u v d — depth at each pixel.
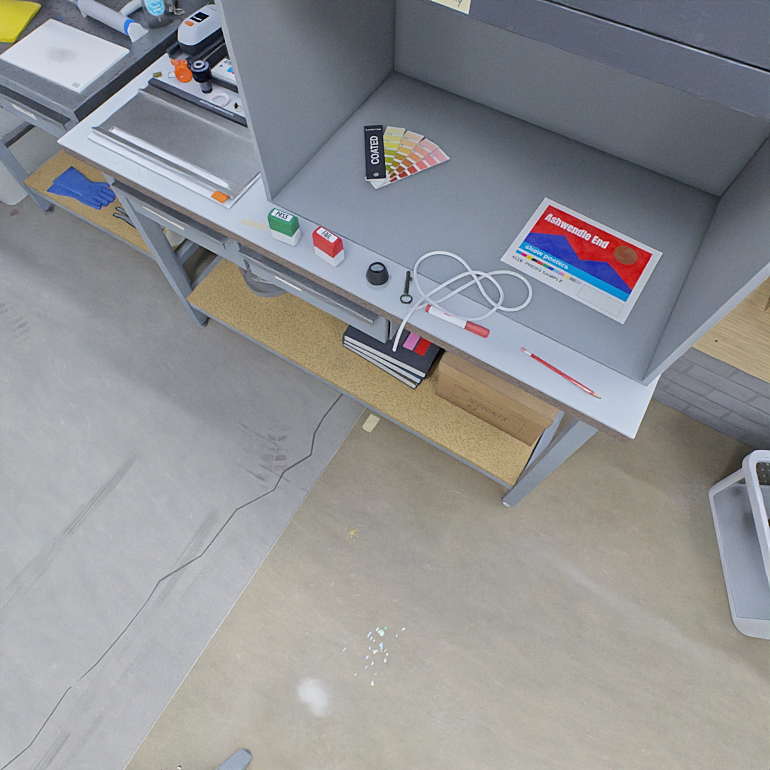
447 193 1.168
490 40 1.157
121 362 2.020
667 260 1.082
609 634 1.592
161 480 1.816
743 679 1.537
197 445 1.870
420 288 1.067
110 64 1.388
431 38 1.229
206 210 1.165
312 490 1.797
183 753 1.471
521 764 1.453
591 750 1.465
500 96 1.253
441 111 1.287
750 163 1.041
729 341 1.473
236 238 1.160
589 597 1.639
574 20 0.546
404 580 1.667
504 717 1.502
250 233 1.134
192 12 1.497
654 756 1.458
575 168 1.199
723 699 1.515
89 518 1.760
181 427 1.901
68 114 1.343
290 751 1.471
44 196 2.180
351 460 1.841
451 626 1.608
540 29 0.571
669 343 0.909
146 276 2.197
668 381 1.808
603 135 1.190
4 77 1.379
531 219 1.130
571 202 1.154
